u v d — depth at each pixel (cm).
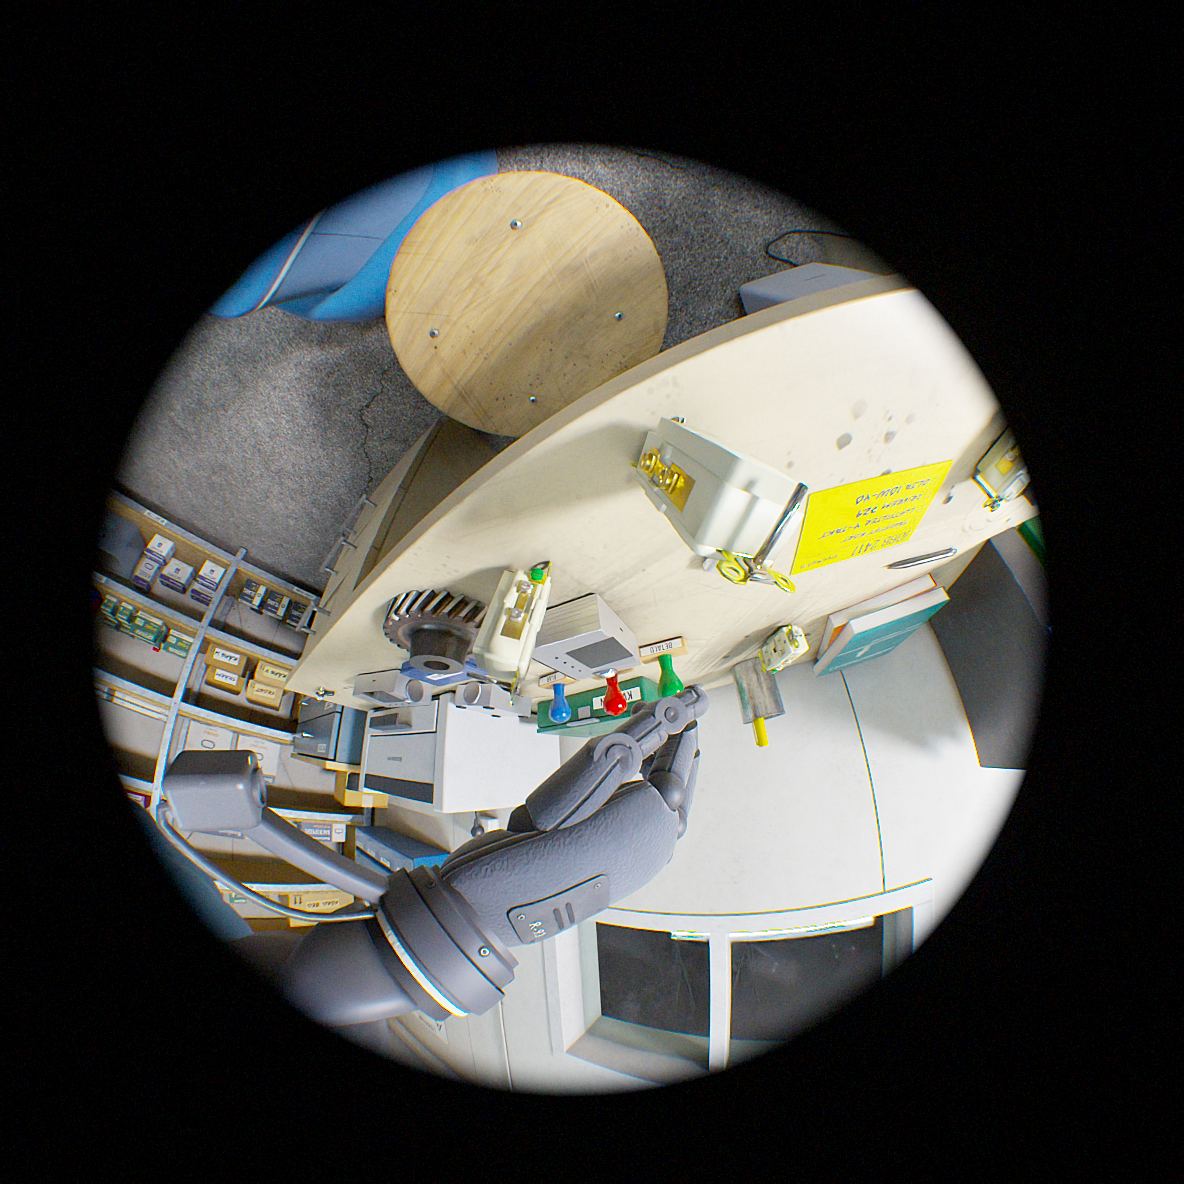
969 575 21.6
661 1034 35.5
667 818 10.4
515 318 23.3
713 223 28.0
